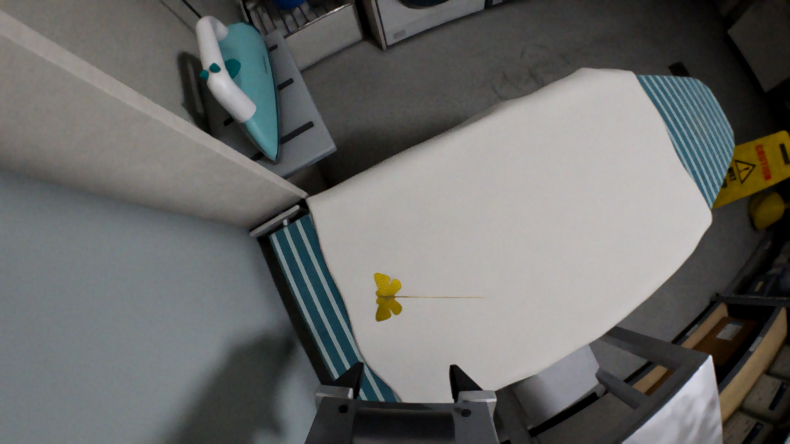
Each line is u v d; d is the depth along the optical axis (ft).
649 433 0.988
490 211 1.260
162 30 1.337
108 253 0.624
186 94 1.440
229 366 0.901
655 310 3.425
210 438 0.648
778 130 2.811
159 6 1.353
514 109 1.281
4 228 0.309
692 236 1.046
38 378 0.286
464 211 1.279
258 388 0.976
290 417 1.042
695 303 3.254
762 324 2.030
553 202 1.217
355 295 1.313
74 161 0.490
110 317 0.551
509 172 1.264
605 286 1.132
